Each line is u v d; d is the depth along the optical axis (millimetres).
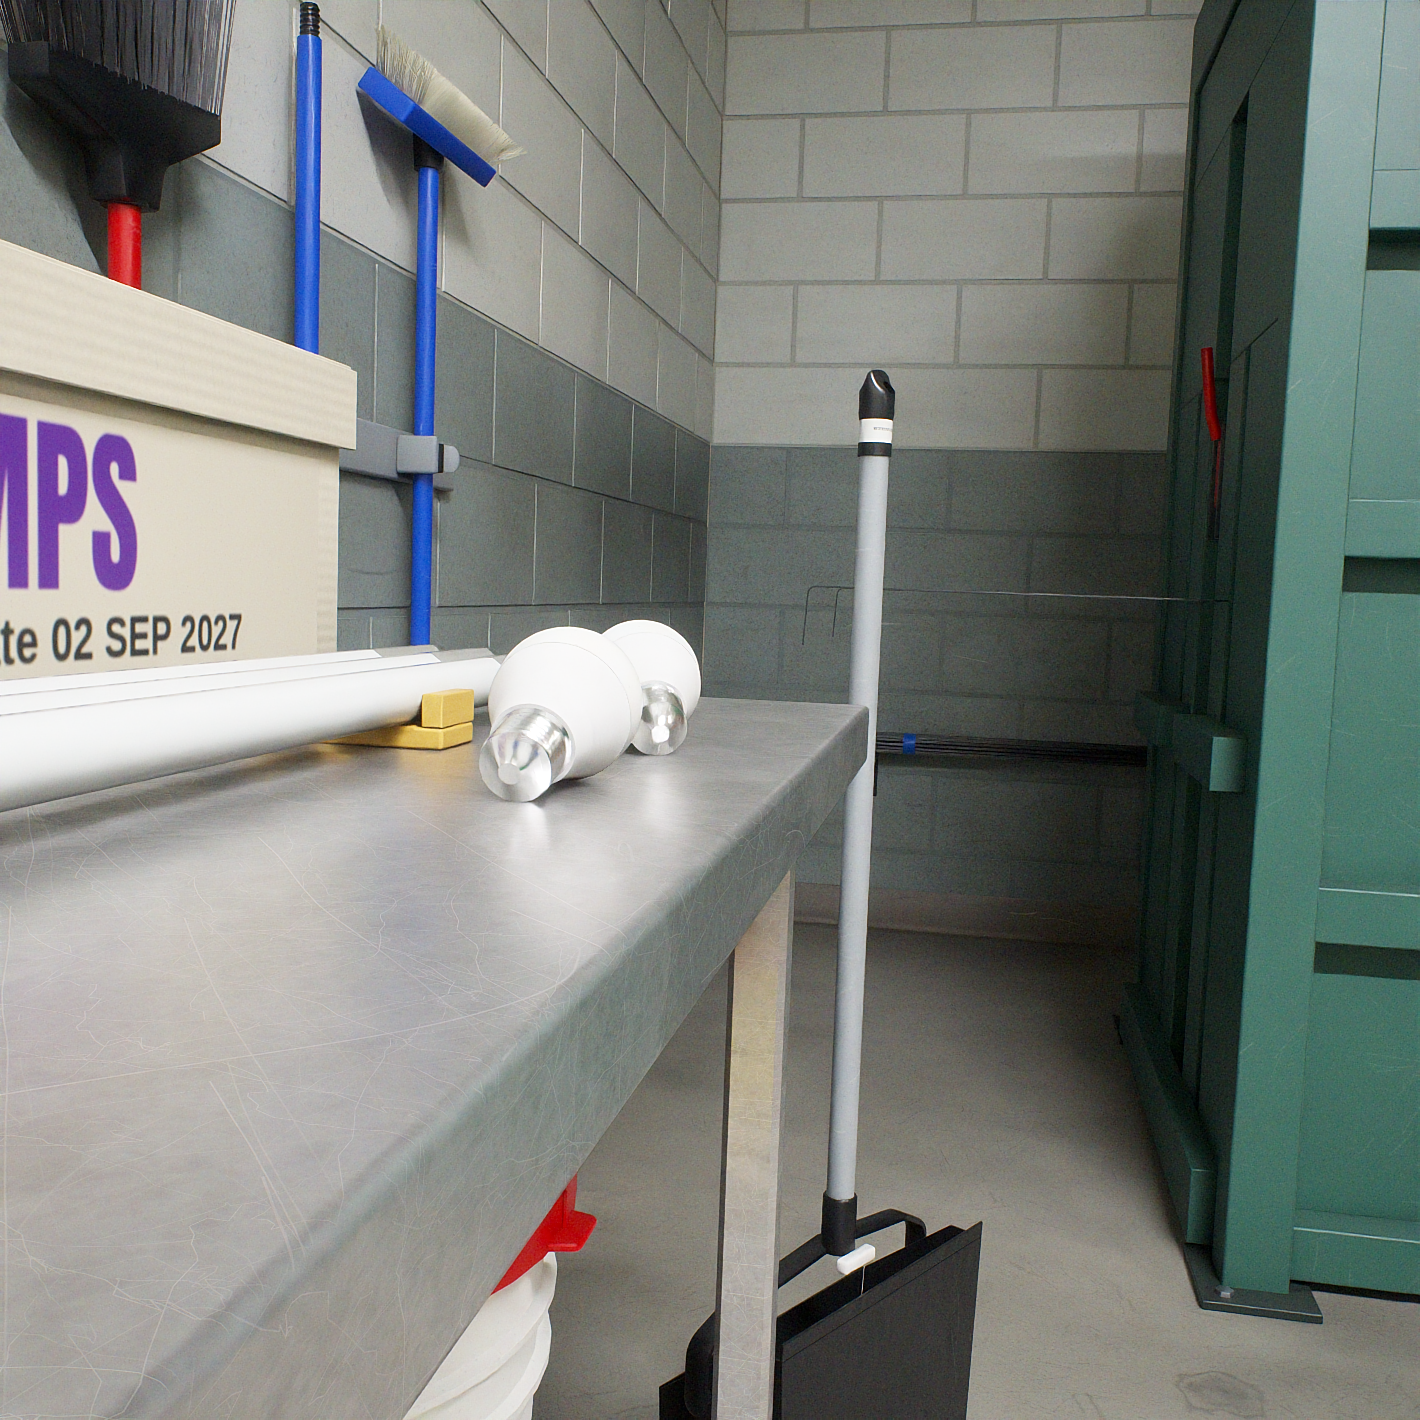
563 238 2308
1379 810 1749
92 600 646
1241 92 2144
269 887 342
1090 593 3458
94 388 626
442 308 1814
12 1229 162
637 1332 1618
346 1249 170
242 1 1305
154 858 371
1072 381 3426
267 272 1375
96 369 626
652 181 2863
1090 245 3393
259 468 788
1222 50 2359
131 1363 136
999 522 3486
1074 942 3525
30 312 582
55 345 598
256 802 467
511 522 2121
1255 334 1922
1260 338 1884
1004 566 3492
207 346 714
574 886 356
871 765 1198
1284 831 1697
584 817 461
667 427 3114
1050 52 3376
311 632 859
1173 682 2542
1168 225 3356
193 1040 229
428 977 270
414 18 1681
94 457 642
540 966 281
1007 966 3284
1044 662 3492
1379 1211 1788
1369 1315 1718
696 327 3359
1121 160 3364
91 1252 157
